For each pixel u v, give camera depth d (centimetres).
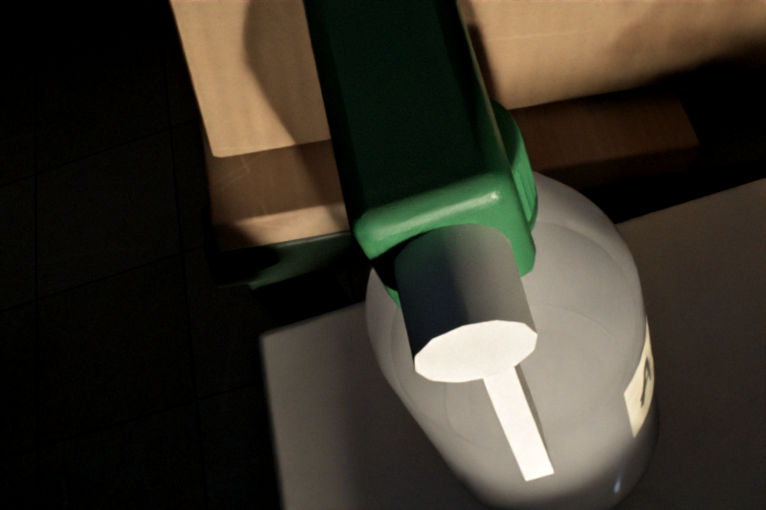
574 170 39.1
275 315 44.0
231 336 151.0
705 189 41.9
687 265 36.9
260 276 41.3
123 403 150.6
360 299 148.1
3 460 151.6
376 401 37.7
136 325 156.6
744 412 33.9
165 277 159.4
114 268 163.0
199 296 156.0
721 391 34.5
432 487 35.6
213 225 38.1
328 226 39.3
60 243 168.6
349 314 39.8
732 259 36.6
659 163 39.8
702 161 41.1
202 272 158.0
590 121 40.0
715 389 34.6
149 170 170.9
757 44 39.4
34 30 196.0
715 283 36.3
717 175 41.2
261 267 40.8
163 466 143.9
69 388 154.5
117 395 151.6
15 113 186.4
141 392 150.7
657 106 40.3
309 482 36.9
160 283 159.2
